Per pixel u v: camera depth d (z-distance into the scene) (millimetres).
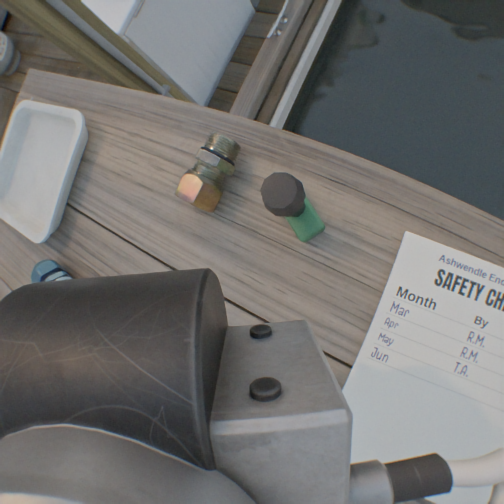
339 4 1151
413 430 197
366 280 217
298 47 1095
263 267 242
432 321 197
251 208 247
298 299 232
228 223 253
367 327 215
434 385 194
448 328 193
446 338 193
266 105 1132
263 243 243
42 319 50
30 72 364
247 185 248
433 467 55
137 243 282
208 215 259
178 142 271
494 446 178
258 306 242
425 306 199
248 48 1162
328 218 227
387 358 206
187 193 226
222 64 1155
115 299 54
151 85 745
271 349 71
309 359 64
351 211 221
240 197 250
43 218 328
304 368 61
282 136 240
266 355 68
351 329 219
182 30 879
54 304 54
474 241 192
